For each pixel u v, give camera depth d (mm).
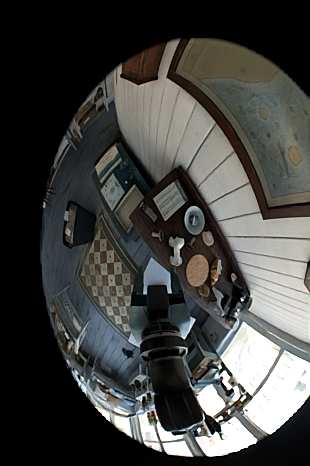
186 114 186
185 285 471
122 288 971
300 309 257
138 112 231
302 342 286
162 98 152
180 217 442
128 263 1015
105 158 408
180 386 53
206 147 249
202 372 643
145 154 543
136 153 634
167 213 409
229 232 468
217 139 205
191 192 442
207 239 506
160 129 288
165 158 435
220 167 270
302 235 153
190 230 450
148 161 592
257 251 378
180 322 114
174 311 124
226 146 204
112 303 878
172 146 337
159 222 399
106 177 479
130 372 876
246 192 259
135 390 606
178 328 111
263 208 220
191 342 1186
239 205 316
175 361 72
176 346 81
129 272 1024
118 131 657
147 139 393
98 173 397
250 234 357
